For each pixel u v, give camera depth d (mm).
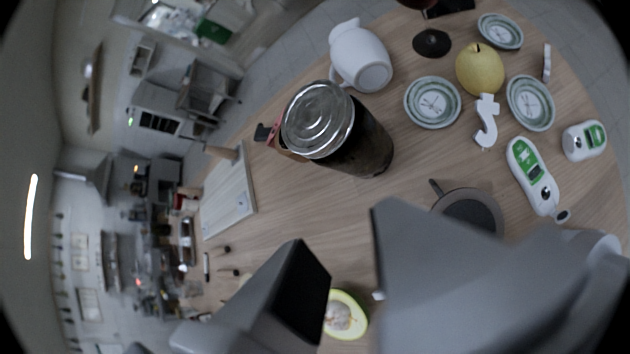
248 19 2919
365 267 305
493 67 151
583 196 74
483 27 189
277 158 484
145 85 1873
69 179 1778
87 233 1868
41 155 913
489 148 206
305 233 396
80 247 1627
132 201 2963
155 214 3314
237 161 569
